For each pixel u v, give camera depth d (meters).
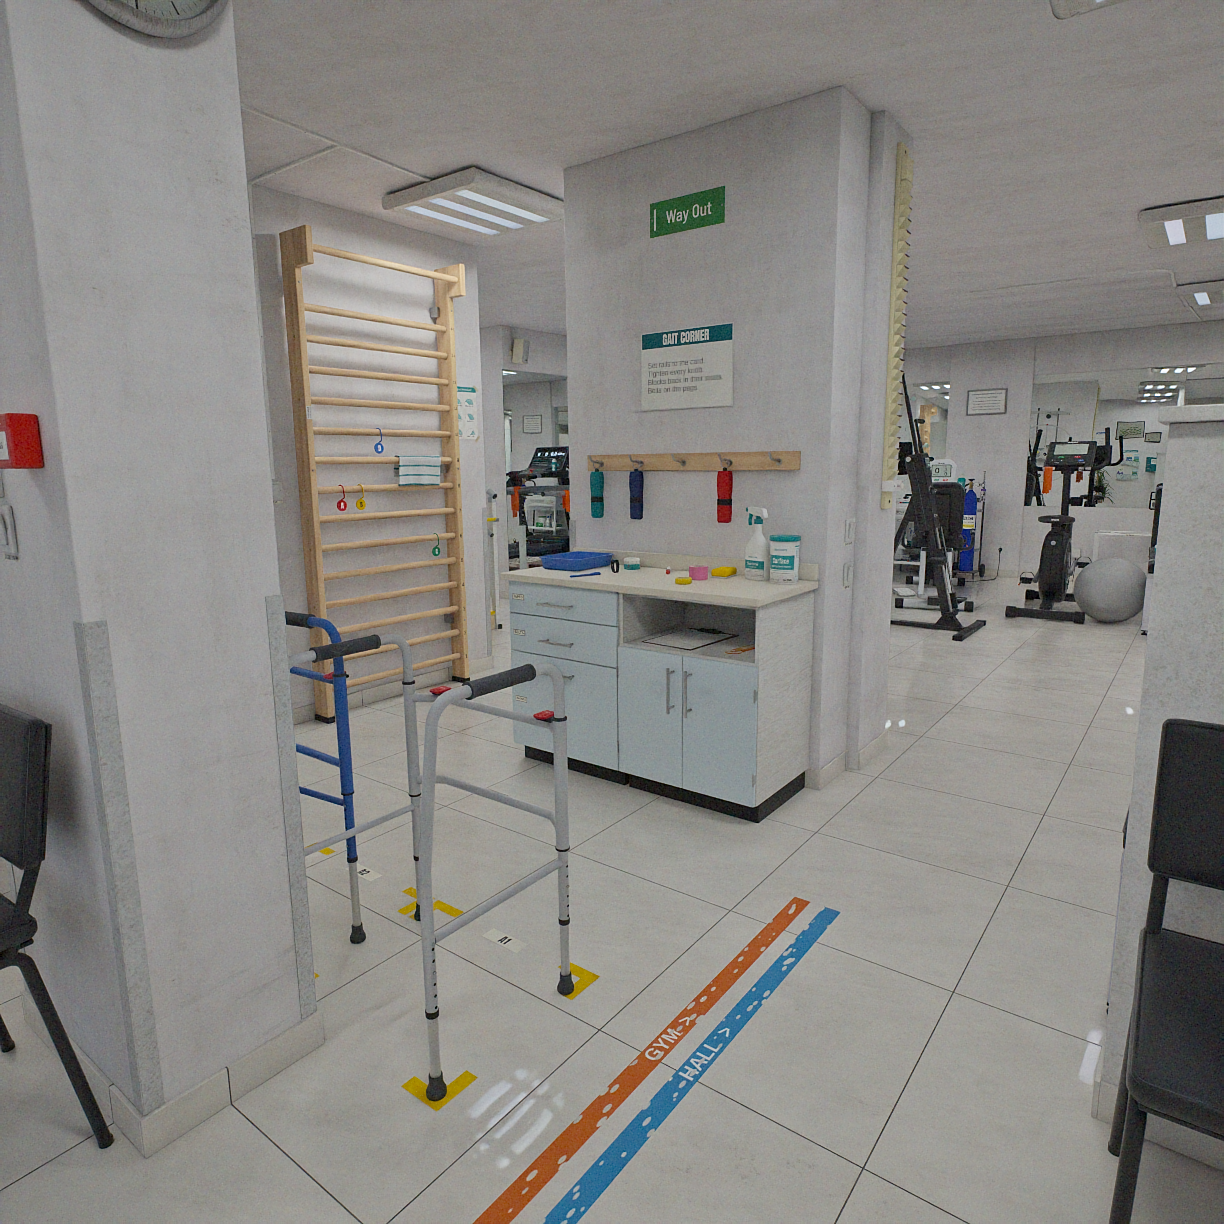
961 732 3.718
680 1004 1.868
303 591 3.913
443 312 4.326
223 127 1.412
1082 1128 1.509
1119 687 4.424
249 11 2.203
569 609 3.061
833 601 3.032
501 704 4.232
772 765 2.824
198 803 1.489
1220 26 2.333
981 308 6.614
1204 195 3.832
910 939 2.112
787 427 2.956
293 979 1.686
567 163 3.338
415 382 4.211
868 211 2.943
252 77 2.575
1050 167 3.443
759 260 2.930
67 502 1.277
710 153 2.987
